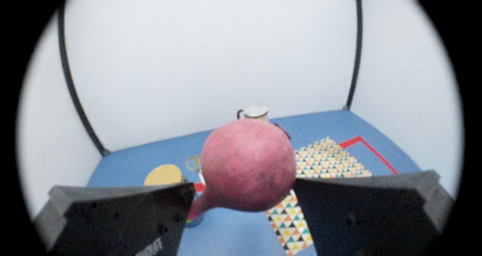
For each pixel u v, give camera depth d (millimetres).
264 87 495
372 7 198
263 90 502
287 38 388
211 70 414
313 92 554
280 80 490
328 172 318
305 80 509
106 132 413
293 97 549
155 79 376
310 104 591
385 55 288
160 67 358
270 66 448
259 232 223
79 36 136
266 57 424
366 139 412
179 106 460
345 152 369
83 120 312
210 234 224
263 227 231
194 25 307
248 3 290
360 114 569
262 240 208
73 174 231
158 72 366
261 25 348
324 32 379
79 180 258
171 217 58
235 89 476
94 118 356
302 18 339
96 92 306
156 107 436
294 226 220
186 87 427
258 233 222
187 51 354
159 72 367
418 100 188
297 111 599
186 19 287
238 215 258
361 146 384
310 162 358
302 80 506
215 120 533
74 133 266
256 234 220
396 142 348
